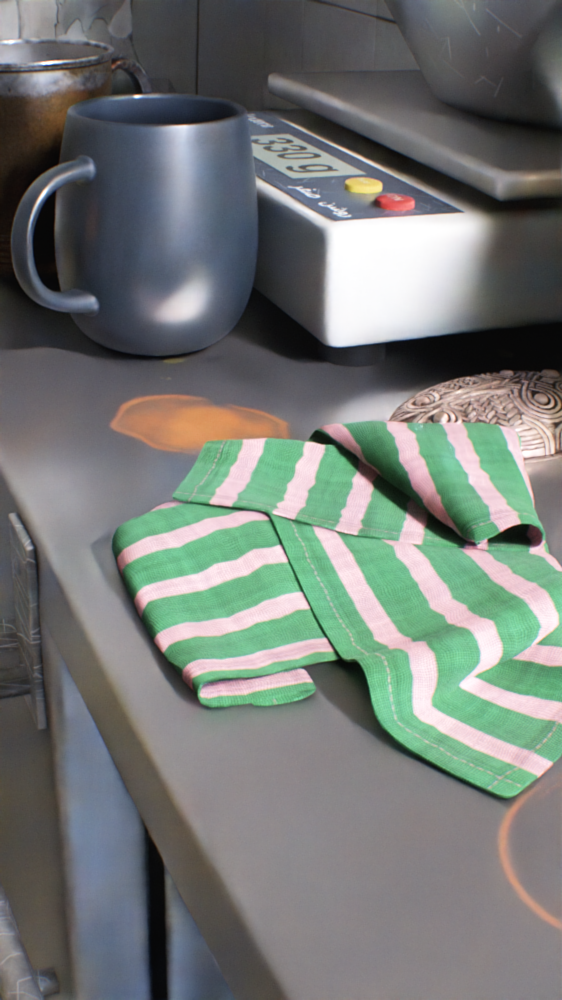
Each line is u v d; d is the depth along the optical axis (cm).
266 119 78.9
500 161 61.3
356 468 50.9
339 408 57.8
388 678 37.6
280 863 32.4
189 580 43.0
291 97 78.9
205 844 33.0
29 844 73.6
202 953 70.2
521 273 62.2
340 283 58.9
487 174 60.1
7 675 50.4
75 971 67.7
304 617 42.0
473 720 37.7
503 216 61.1
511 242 61.3
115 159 56.4
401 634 41.0
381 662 37.9
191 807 34.2
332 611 42.3
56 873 66.4
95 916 66.3
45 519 48.0
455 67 68.1
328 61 160.2
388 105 73.0
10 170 68.0
